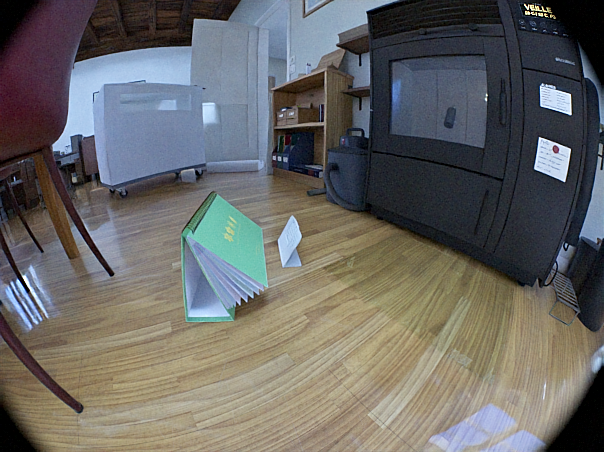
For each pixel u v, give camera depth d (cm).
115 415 14.5
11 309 19.3
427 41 40.2
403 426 16.7
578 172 14.9
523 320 25.9
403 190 68.3
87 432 9.3
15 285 27.6
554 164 21.4
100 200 130.3
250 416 20.3
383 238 70.4
